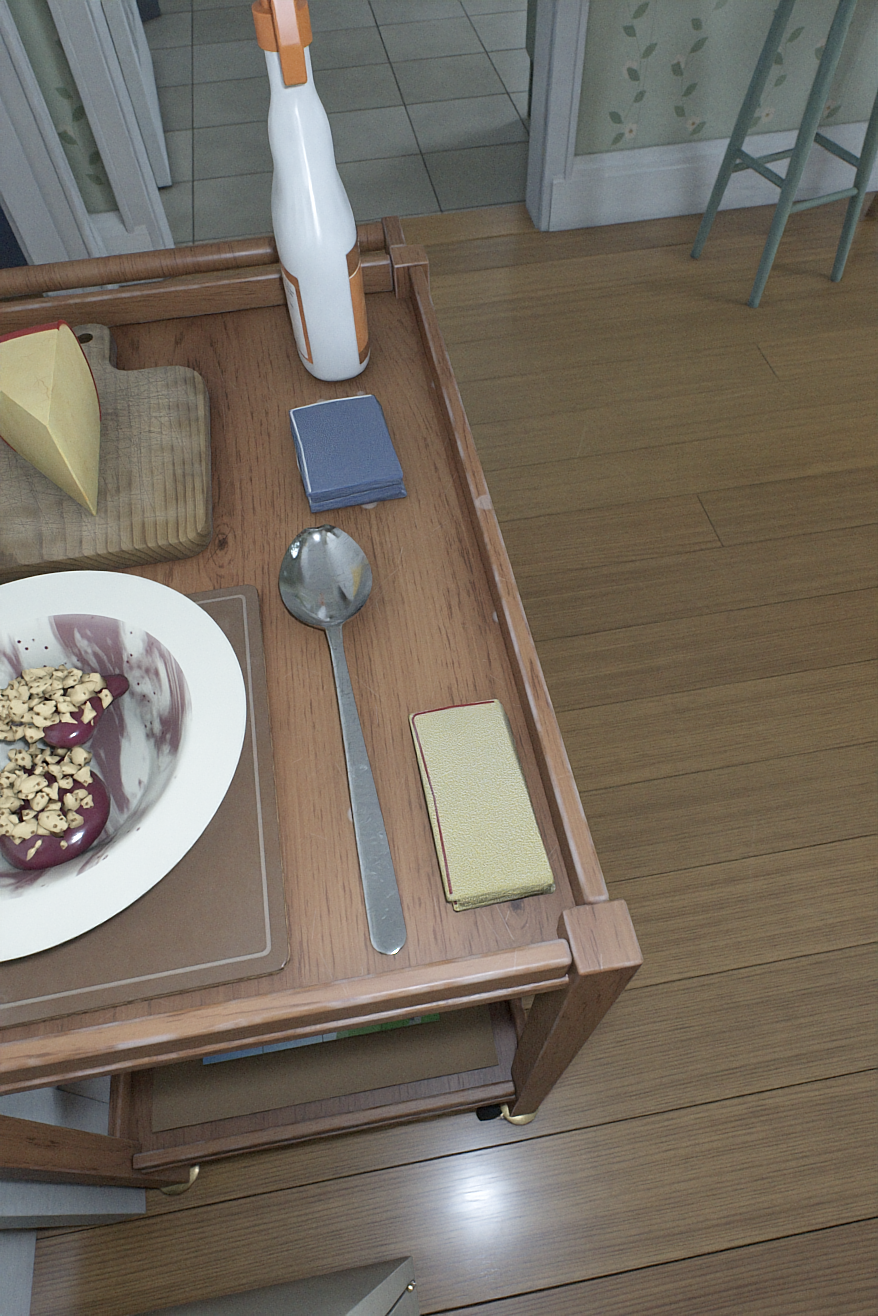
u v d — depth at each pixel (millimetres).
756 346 1812
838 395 1709
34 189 1725
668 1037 1027
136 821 382
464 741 433
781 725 1273
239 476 576
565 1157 958
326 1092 787
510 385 1764
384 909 397
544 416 1702
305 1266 908
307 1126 751
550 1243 912
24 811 393
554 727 422
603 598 1426
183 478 551
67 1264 916
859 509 1525
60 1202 742
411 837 420
